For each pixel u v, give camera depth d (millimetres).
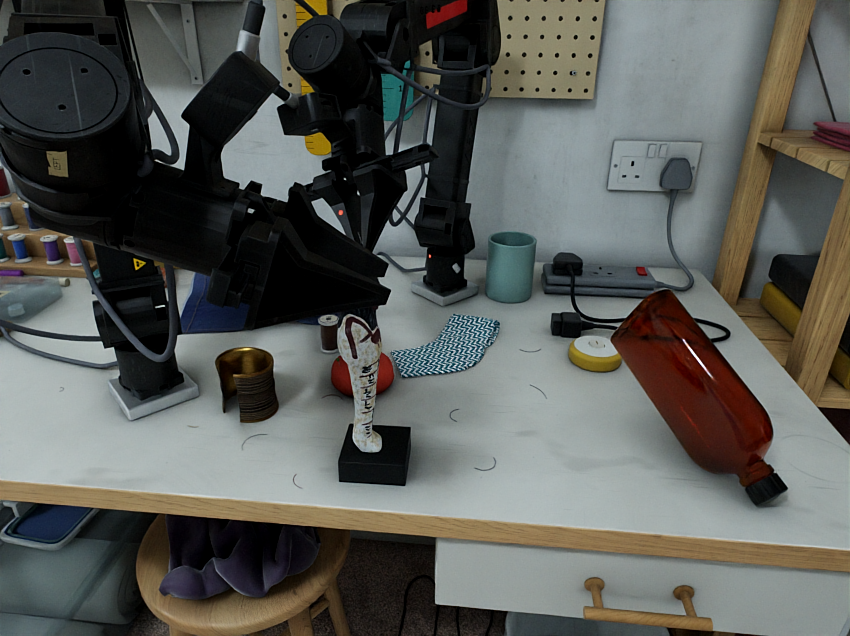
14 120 261
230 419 665
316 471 589
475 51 824
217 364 659
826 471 595
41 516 1169
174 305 446
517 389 724
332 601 1099
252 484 572
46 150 269
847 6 904
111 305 602
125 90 283
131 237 334
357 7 632
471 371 760
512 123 1027
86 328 858
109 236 335
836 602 544
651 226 1078
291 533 796
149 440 631
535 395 713
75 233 337
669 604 567
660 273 1065
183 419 664
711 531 524
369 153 586
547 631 1058
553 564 560
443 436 641
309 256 337
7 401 693
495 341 832
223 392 664
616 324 883
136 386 668
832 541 515
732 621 568
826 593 541
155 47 1033
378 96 625
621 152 1020
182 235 335
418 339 836
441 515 539
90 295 960
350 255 402
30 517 1166
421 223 895
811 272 945
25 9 392
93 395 705
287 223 327
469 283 976
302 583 814
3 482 576
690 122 997
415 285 971
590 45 941
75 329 855
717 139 1004
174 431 645
